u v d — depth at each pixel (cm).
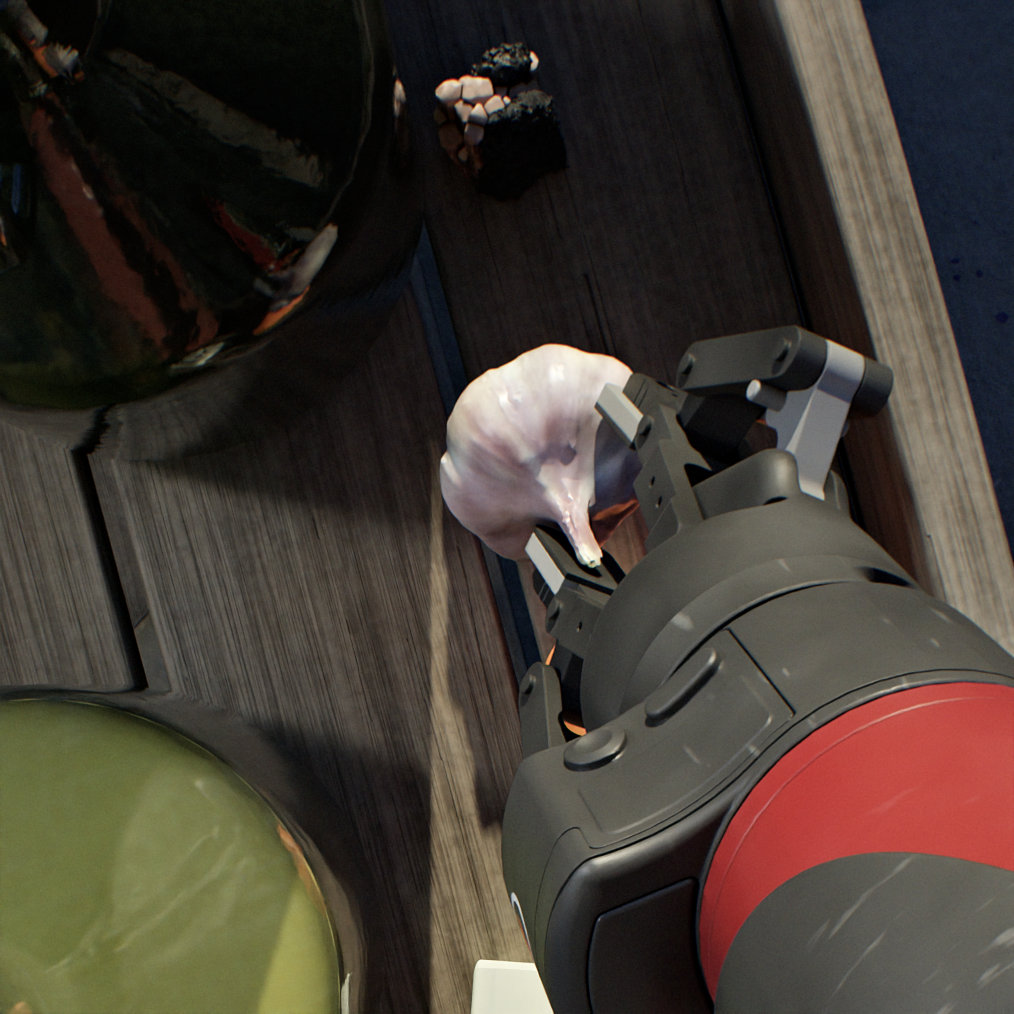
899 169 65.0
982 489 65.7
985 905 35.3
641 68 74.8
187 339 76.8
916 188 132.0
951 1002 34.7
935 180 131.8
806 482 52.7
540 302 75.8
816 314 73.9
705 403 57.1
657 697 45.8
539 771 46.1
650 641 48.5
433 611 77.2
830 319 71.3
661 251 75.4
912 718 40.6
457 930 78.2
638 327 75.7
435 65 75.2
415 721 77.6
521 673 119.8
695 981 44.0
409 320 76.2
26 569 77.9
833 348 52.4
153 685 121.1
